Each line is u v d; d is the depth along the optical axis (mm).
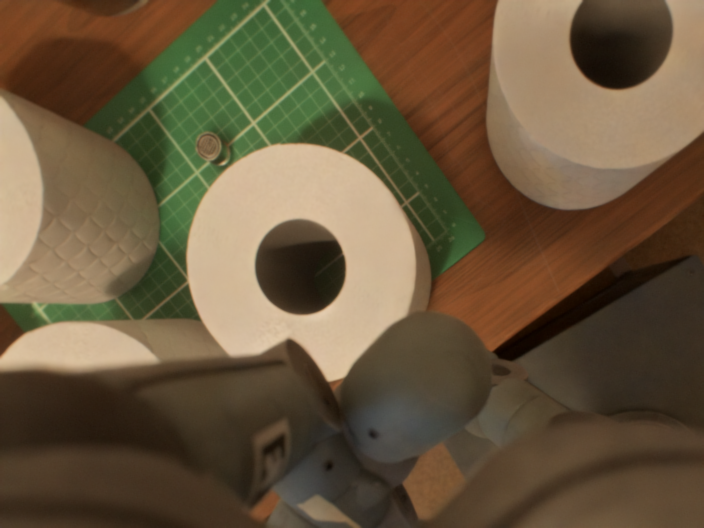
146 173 337
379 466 110
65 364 259
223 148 321
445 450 1097
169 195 338
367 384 97
